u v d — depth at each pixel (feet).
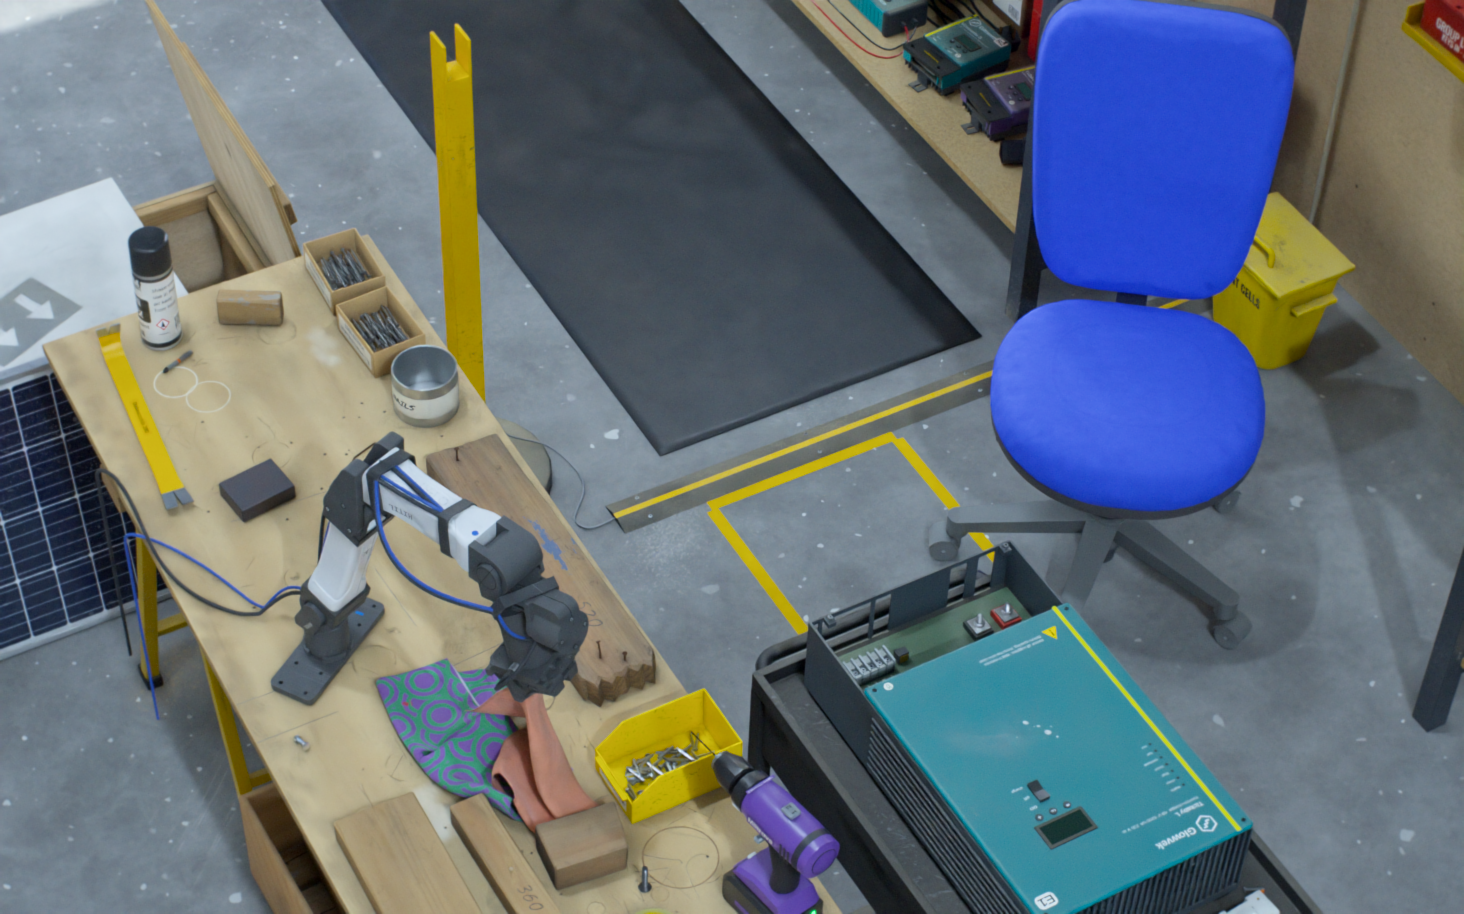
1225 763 15.357
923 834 11.611
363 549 11.660
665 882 11.594
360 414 13.547
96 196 16.918
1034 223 17.327
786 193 18.783
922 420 17.253
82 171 18.746
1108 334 15.508
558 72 19.675
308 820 11.755
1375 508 16.833
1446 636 15.074
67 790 14.931
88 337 13.883
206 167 18.811
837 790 11.797
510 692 11.566
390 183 18.741
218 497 13.109
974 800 11.263
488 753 11.991
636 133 19.199
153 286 13.533
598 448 16.980
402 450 11.257
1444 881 14.797
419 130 19.151
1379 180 17.553
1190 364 15.354
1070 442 14.917
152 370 13.723
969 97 18.340
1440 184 16.995
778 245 18.391
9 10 20.078
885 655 12.143
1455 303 17.255
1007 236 18.554
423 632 12.547
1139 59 15.001
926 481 16.869
